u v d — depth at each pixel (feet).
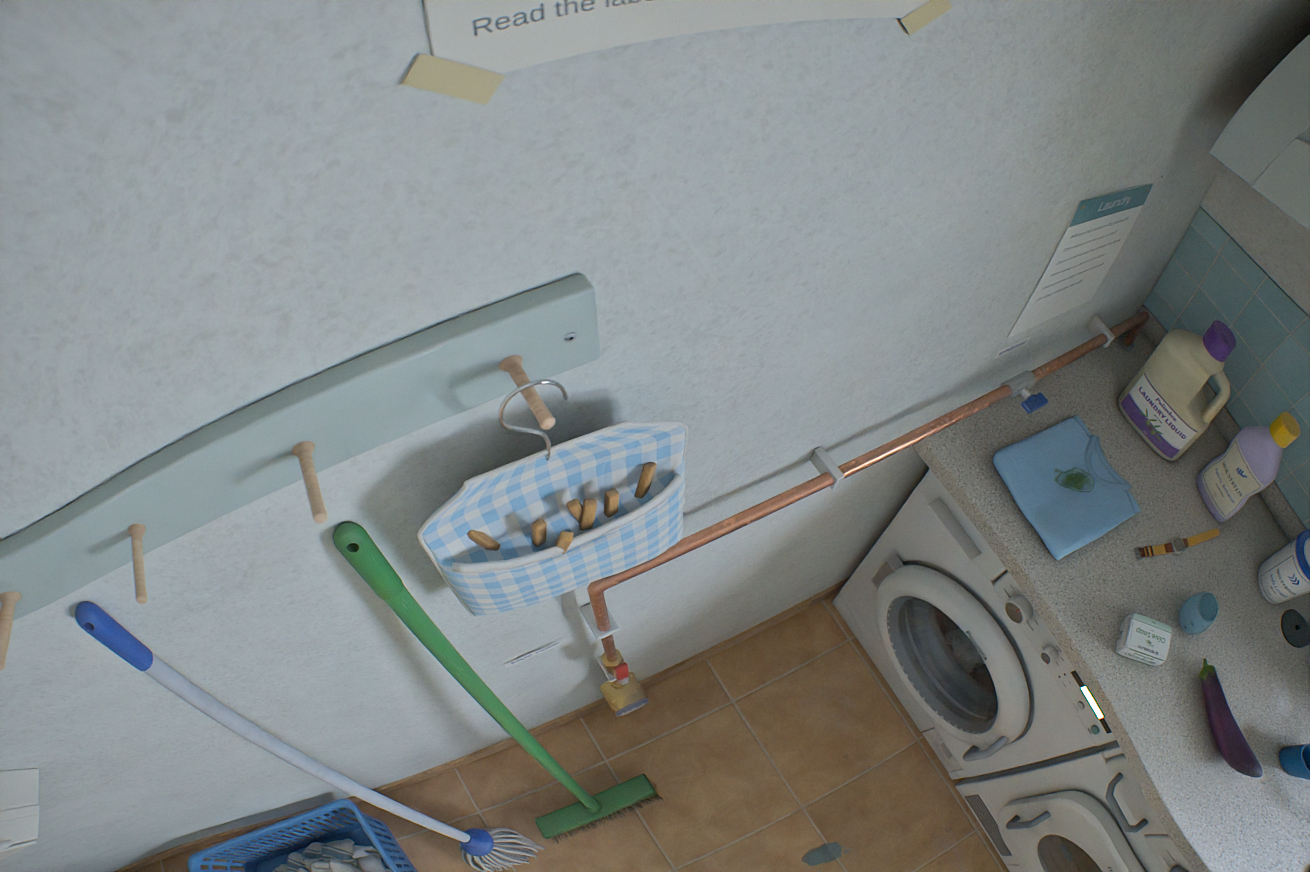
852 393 2.633
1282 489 3.053
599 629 3.103
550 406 1.791
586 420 1.925
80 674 1.619
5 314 0.752
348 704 2.913
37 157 0.627
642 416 2.048
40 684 1.542
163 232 0.848
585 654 3.936
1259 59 1.875
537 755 3.359
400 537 1.959
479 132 1.040
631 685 4.342
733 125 1.276
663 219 1.420
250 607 1.856
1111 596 2.944
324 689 2.638
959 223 1.962
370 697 2.960
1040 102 1.589
